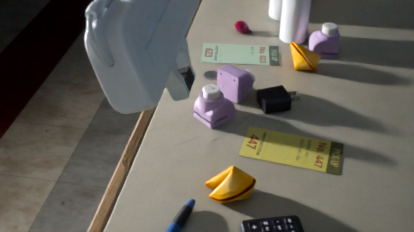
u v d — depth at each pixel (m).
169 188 0.633
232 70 0.760
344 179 0.648
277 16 0.971
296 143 0.700
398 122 0.739
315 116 0.748
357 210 0.608
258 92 0.761
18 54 2.718
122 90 0.436
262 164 0.668
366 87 0.806
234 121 0.737
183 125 0.729
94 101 2.400
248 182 0.607
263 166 0.665
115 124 2.269
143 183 0.639
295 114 0.751
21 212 1.869
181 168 0.661
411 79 0.825
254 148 0.691
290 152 0.686
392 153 0.687
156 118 0.741
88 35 0.408
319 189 0.634
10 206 1.891
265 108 0.743
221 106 0.715
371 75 0.833
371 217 0.600
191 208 0.595
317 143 0.700
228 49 0.892
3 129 2.235
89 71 2.597
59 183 1.984
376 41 0.919
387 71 0.843
